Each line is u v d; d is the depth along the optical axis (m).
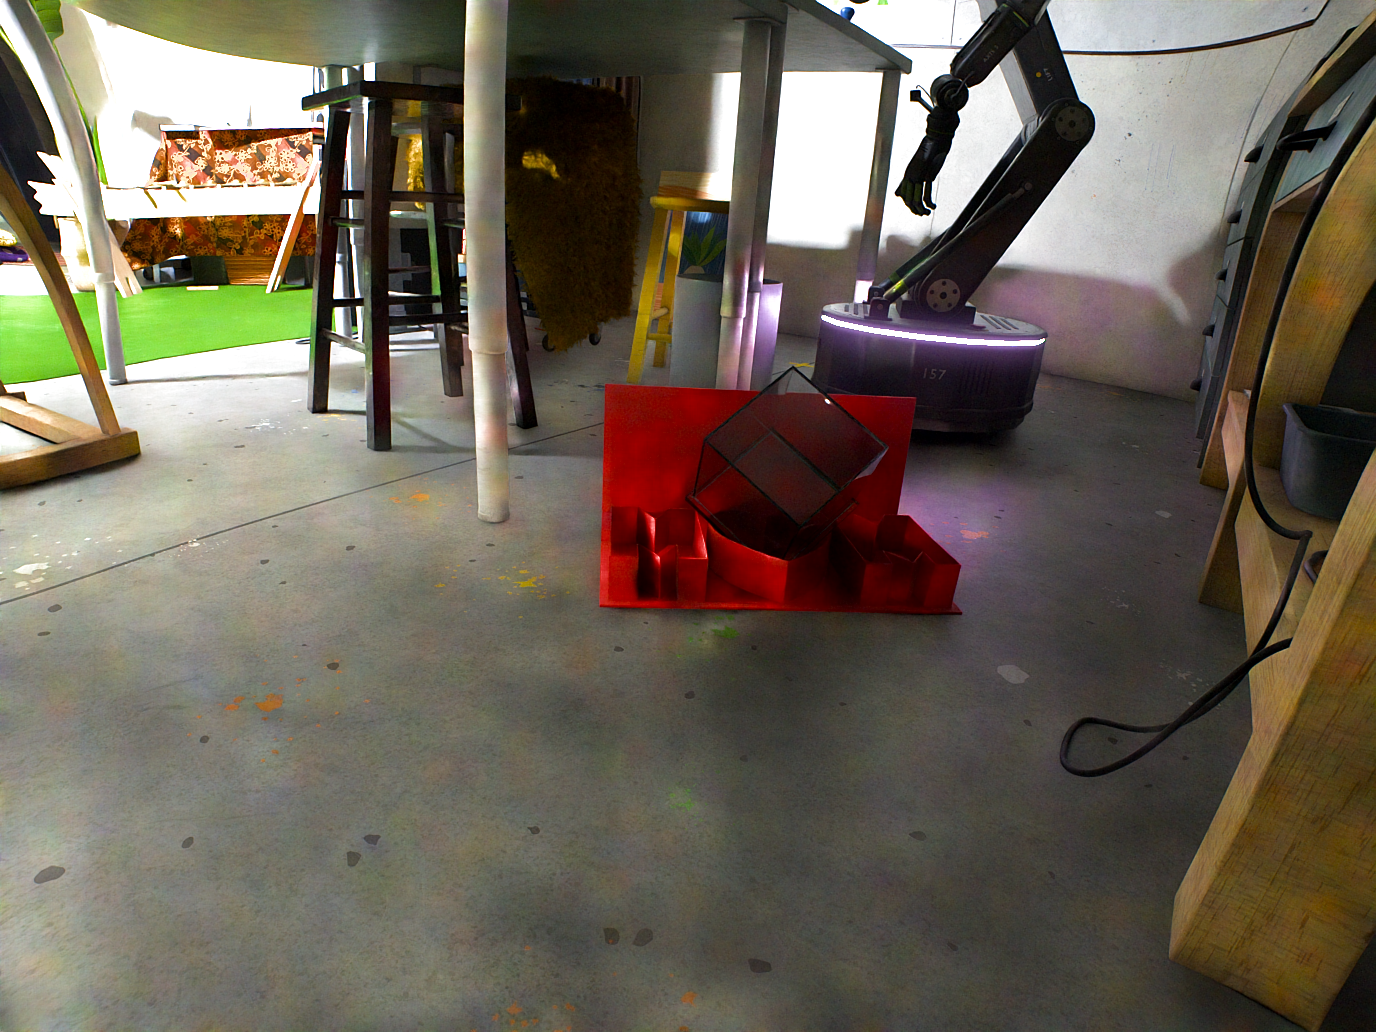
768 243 3.135
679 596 0.935
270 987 0.442
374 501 1.186
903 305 1.726
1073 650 0.899
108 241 1.664
